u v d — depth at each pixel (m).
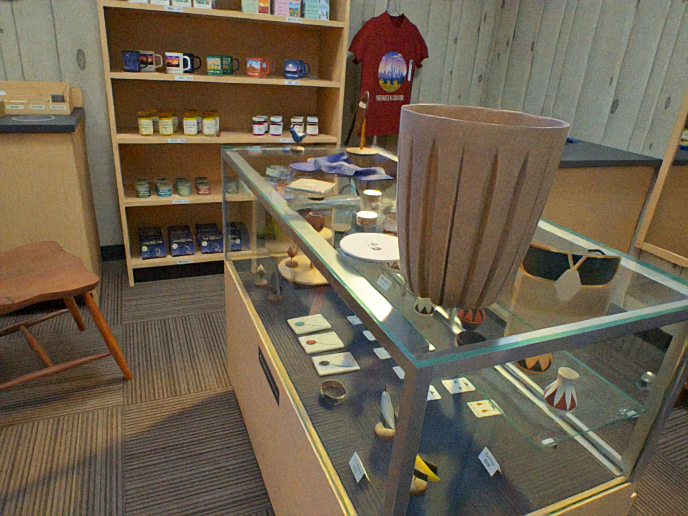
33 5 2.242
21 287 1.606
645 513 1.465
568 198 2.138
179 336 2.190
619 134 2.466
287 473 1.107
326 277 0.734
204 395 1.835
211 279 2.744
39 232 2.109
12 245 2.087
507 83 3.167
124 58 2.205
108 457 1.525
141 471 1.486
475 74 3.332
